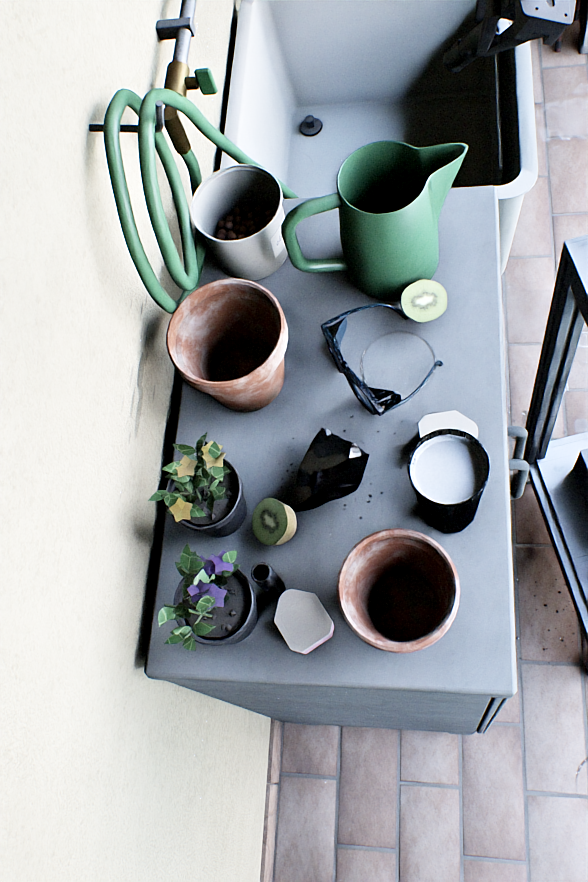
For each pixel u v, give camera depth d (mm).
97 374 872
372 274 1029
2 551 683
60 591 784
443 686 882
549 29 623
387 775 1686
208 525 945
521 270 2081
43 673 750
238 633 869
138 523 983
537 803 1616
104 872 878
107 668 890
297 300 1106
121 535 932
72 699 807
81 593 829
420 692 893
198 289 988
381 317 1072
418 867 1611
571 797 1610
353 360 1055
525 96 1242
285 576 962
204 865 1232
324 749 1728
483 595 911
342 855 1644
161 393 1066
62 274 795
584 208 2116
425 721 1393
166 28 1051
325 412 1034
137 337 985
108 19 909
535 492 1733
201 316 1014
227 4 1409
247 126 1363
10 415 698
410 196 1059
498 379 1008
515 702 1693
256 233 1031
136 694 972
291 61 1556
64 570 793
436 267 1075
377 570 906
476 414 995
